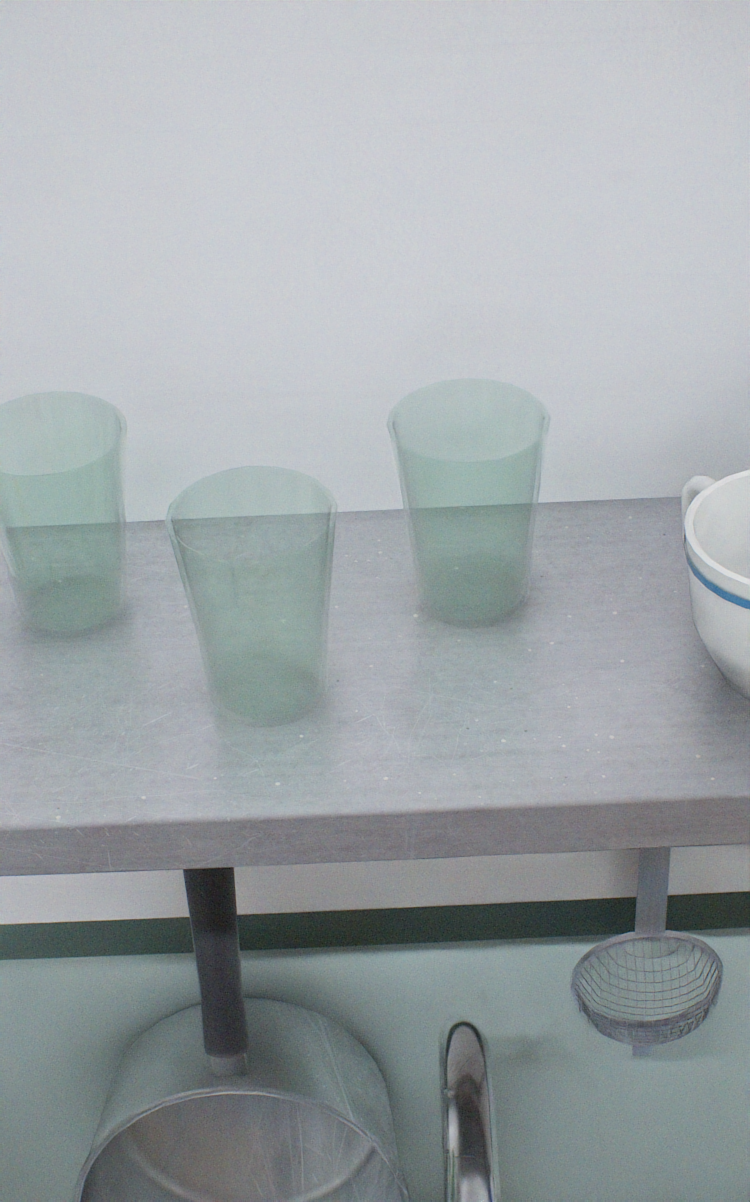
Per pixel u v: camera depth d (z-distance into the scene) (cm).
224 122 82.7
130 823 78.4
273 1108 113.6
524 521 92.1
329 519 92.9
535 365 89.3
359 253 86.1
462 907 107.6
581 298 87.5
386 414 90.6
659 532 91.1
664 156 83.8
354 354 88.8
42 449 91.3
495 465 92.2
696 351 89.0
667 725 81.3
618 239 85.9
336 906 107.4
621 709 82.1
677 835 79.2
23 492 92.5
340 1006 111.6
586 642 85.4
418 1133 117.7
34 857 79.3
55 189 84.2
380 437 91.3
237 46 80.8
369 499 93.1
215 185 84.2
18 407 90.0
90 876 105.9
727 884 107.1
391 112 82.5
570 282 87.0
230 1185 116.0
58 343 88.3
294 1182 116.0
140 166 83.7
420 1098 116.0
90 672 85.3
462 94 82.2
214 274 86.5
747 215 85.4
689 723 81.3
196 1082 103.4
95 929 108.0
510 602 87.7
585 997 104.6
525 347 88.8
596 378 89.7
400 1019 112.3
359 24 80.4
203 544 91.8
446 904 107.5
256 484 92.5
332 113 82.5
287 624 87.2
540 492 93.0
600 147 83.6
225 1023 101.3
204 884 97.5
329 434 91.1
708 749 80.1
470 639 85.9
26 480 92.2
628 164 84.0
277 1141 114.6
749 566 84.6
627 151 83.7
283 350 88.7
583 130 83.1
